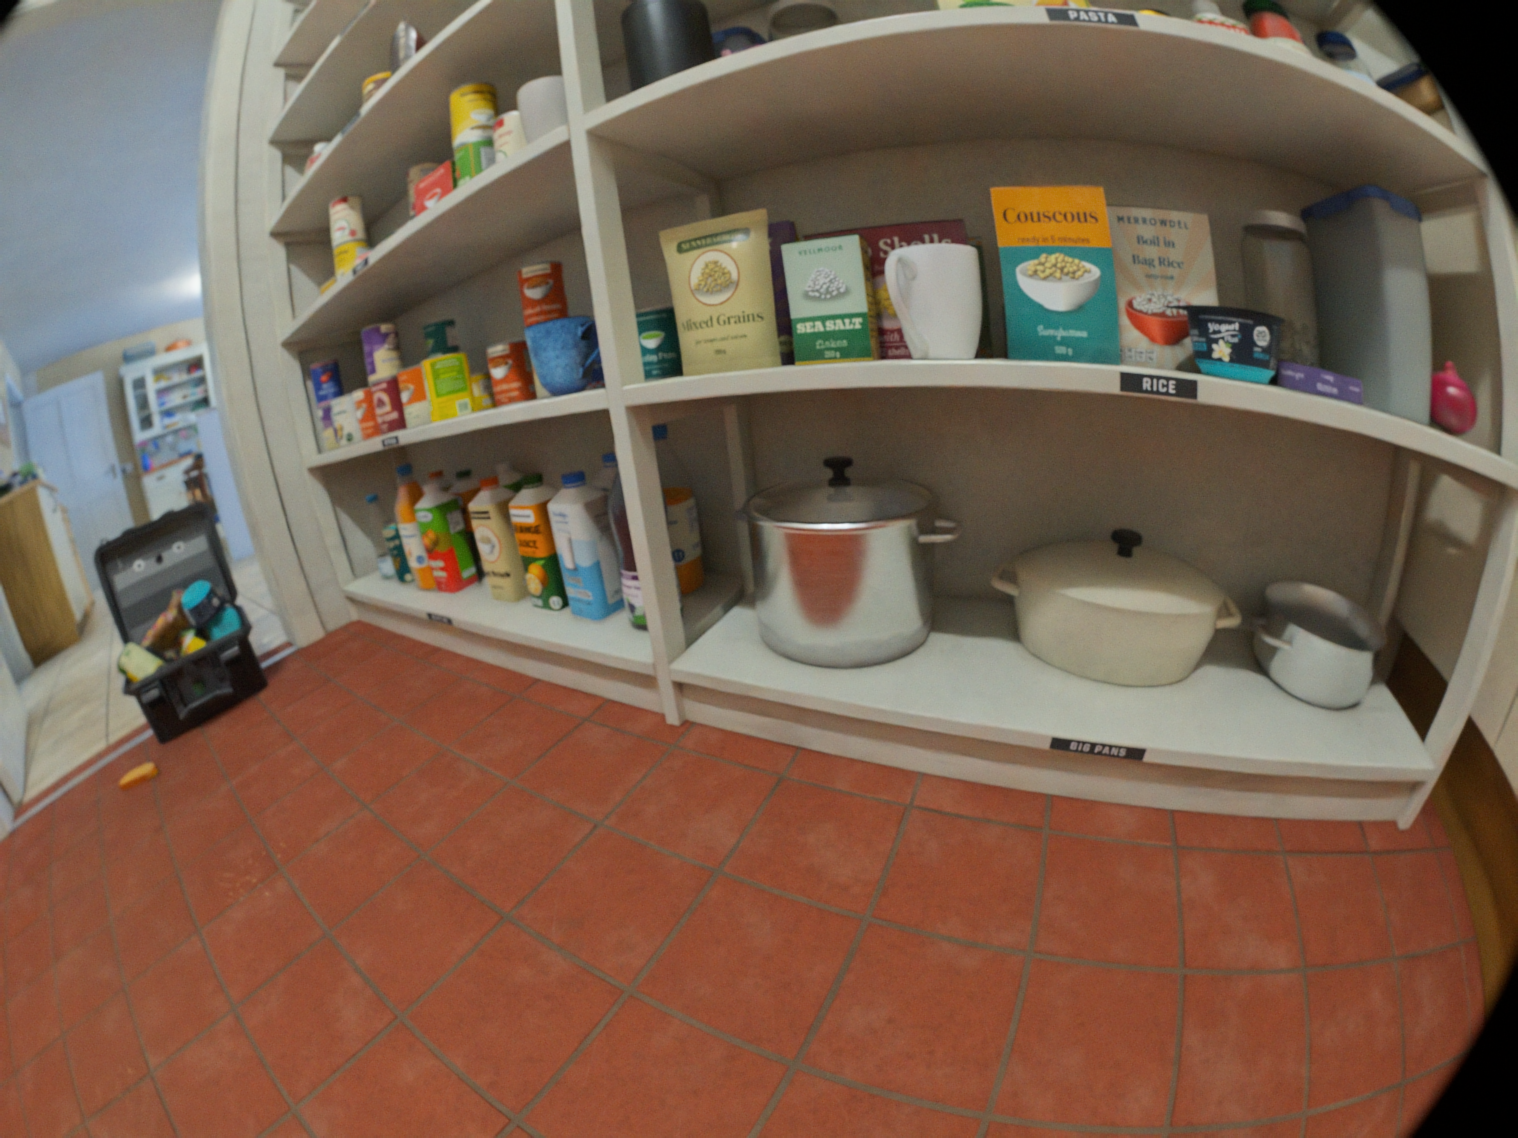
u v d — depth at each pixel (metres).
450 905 0.468
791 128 0.476
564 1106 0.277
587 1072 0.306
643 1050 0.324
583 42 0.393
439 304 1.051
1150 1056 0.206
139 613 0.853
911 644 0.620
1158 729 0.410
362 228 0.817
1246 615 0.505
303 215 0.846
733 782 0.612
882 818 0.523
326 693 0.915
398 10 0.497
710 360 0.565
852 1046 0.305
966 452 0.663
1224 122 0.221
